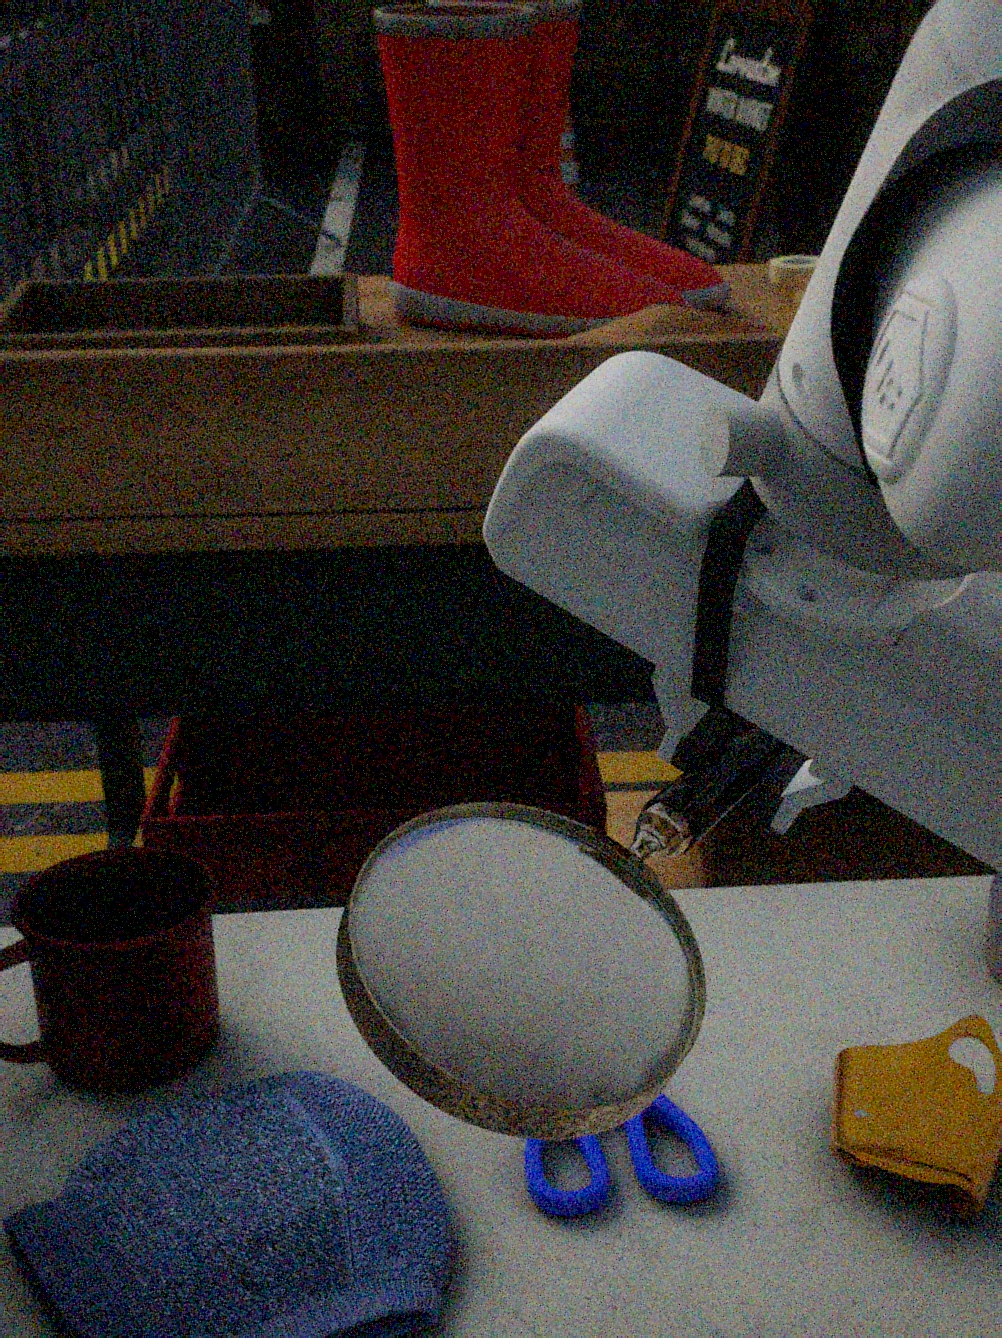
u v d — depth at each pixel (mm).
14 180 2865
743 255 4085
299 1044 873
